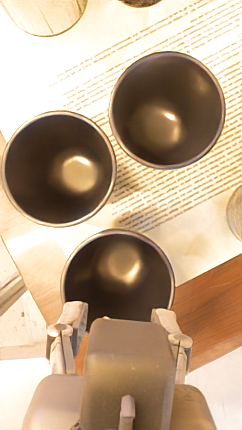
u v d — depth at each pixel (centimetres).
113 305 32.8
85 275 33.1
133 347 9.4
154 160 32.9
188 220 35.9
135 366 8.8
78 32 35.5
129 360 8.9
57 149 34.3
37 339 97.1
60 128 30.5
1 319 112.4
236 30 35.2
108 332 10.1
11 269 111.9
